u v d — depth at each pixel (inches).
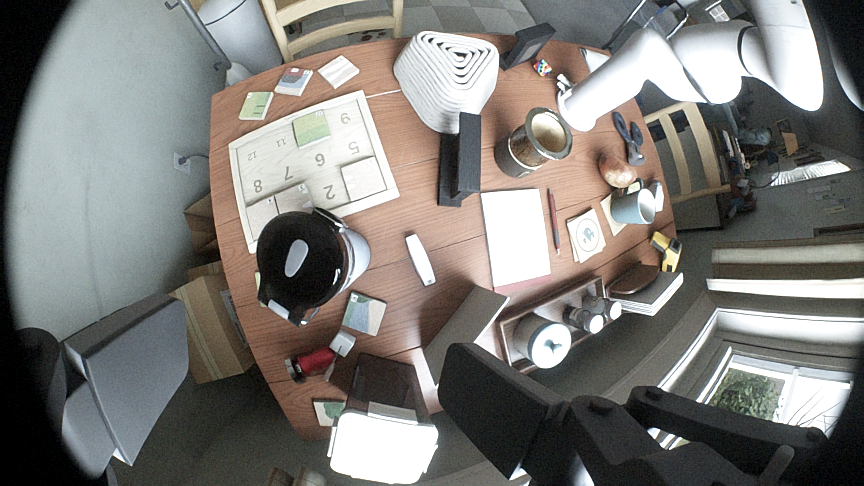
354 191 15.94
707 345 14.37
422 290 17.07
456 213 17.92
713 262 16.28
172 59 18.41
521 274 18.34
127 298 11.30
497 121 19.18
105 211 9.52
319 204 15.80
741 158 35.37
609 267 20.79
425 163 17.70
